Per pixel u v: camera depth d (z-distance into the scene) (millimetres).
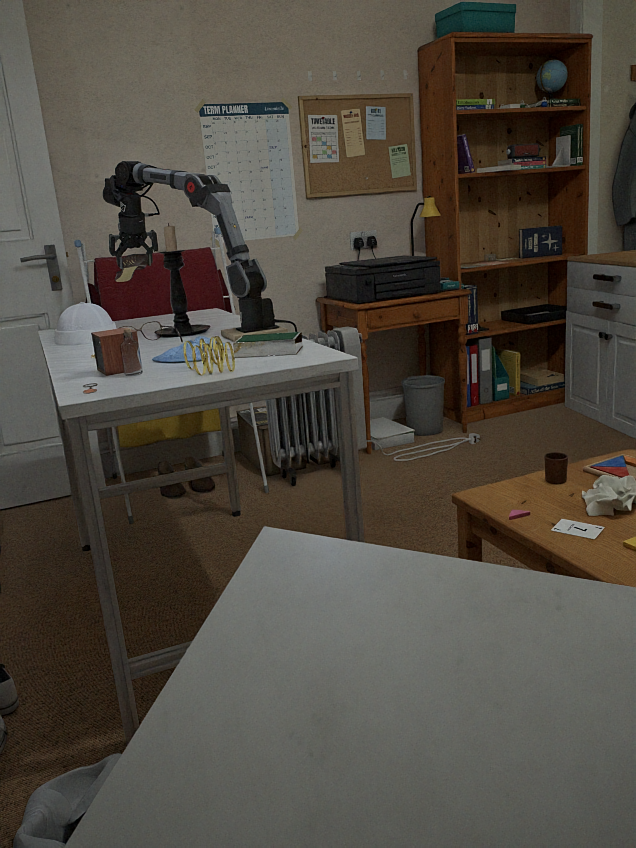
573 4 3624
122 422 1427
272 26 3251
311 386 1564
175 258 2059
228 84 3233
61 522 2917
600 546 1402
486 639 519
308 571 614
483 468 3115
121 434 3162
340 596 584
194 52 3148
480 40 3314
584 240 3800
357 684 519
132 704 1572
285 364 1571
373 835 437
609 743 442
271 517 2795
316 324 3653
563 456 1731
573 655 492
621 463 1772
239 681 548
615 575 1294
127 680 1555
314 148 3434
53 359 1874
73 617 2193
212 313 2520
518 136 3832
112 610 1514
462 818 431
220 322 2286
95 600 2283
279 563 630
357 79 3453
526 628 517
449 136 3400
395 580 582
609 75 4003
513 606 534
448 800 441
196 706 541
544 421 3680
